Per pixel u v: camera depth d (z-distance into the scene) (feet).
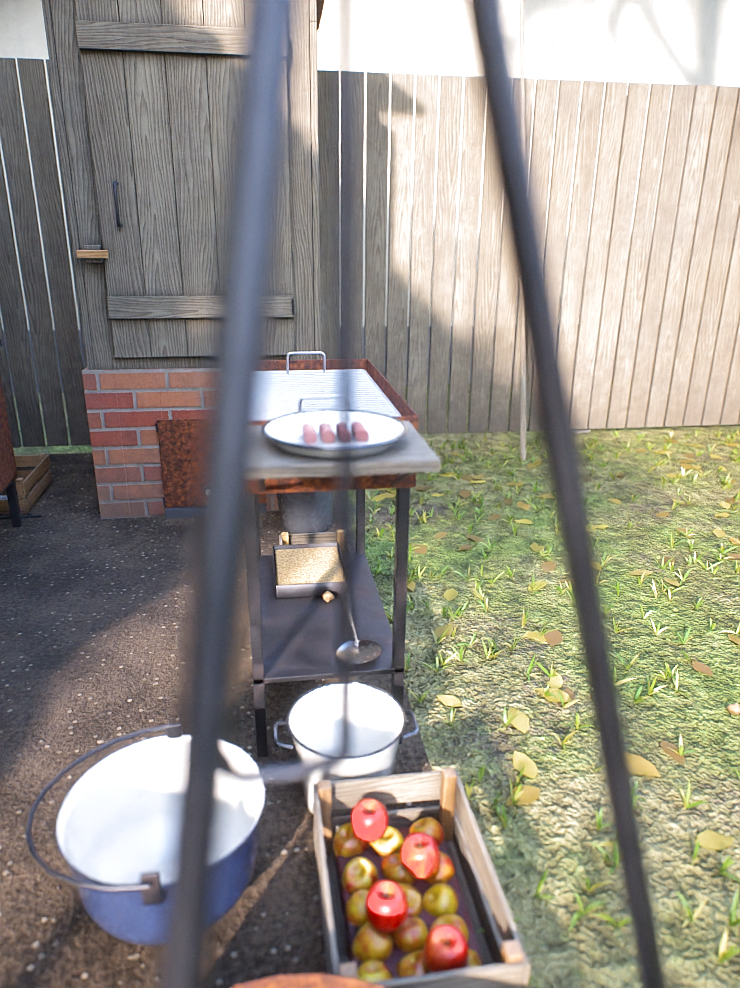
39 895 4.265
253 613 4.963
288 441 4.063
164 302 8.813
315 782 4.660
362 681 6.307
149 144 8.261
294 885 4.344
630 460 12.445
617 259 12.824
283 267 8.942
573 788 5.117
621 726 1.679
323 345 12.586
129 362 9.158
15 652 6.692
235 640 1.000
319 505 9.128
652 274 13.009
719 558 8.633
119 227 8.516
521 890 4.323
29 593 7.768
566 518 1.466
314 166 8.680
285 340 9.257
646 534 9.414
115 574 8.209
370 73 11.223
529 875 4.424
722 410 14.206
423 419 13.331
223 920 4.120
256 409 0.967
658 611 7.510
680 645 6.896
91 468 11.799
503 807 4.757
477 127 11.733
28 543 8.992
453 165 11.887
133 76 8.006
